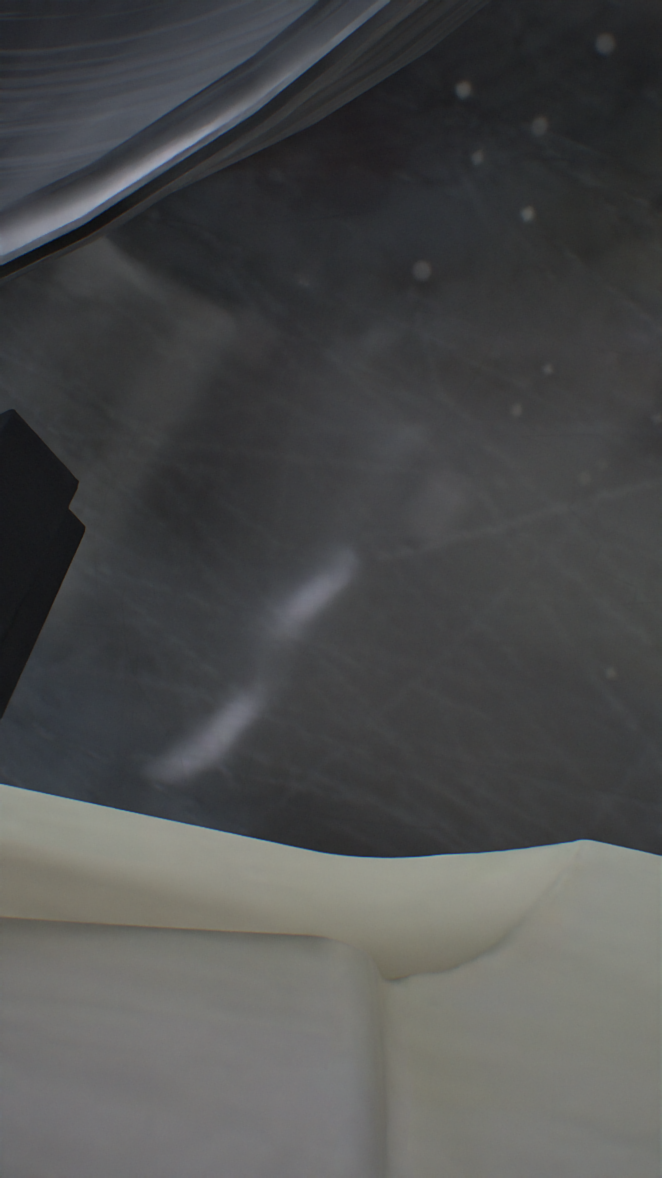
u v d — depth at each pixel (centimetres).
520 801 20.5
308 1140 8.4
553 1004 9.8
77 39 19.0
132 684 22.4
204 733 22.0
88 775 22.7
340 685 21.3
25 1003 8.6
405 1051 9.6
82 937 9.0
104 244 21.9
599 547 19.9
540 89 19.7
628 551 19.8
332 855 10.7
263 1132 8.4
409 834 21.1
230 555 21.7
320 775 21.5
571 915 10.1
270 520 21.4
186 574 21.9
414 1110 9.5
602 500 19.9
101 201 10.6
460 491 20.5
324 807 21.5
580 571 20.0
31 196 11.0
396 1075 9.5
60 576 8.7
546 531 20.1
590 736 20.1
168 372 21.8
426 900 10.5
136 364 21.9
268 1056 8.6
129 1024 8.6
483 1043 9.7
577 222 19.7
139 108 17.6
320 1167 8.4
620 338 19.6
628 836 20.1
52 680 22.8
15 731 23.1
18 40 19.3
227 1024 8.7
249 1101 8.5
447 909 10.4
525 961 9.9
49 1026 8.6
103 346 22.1
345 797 21.4
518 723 20.5
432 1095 9.5
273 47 10.3
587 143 19.6
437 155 20.2
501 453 20.2
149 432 21.9
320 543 21.2
